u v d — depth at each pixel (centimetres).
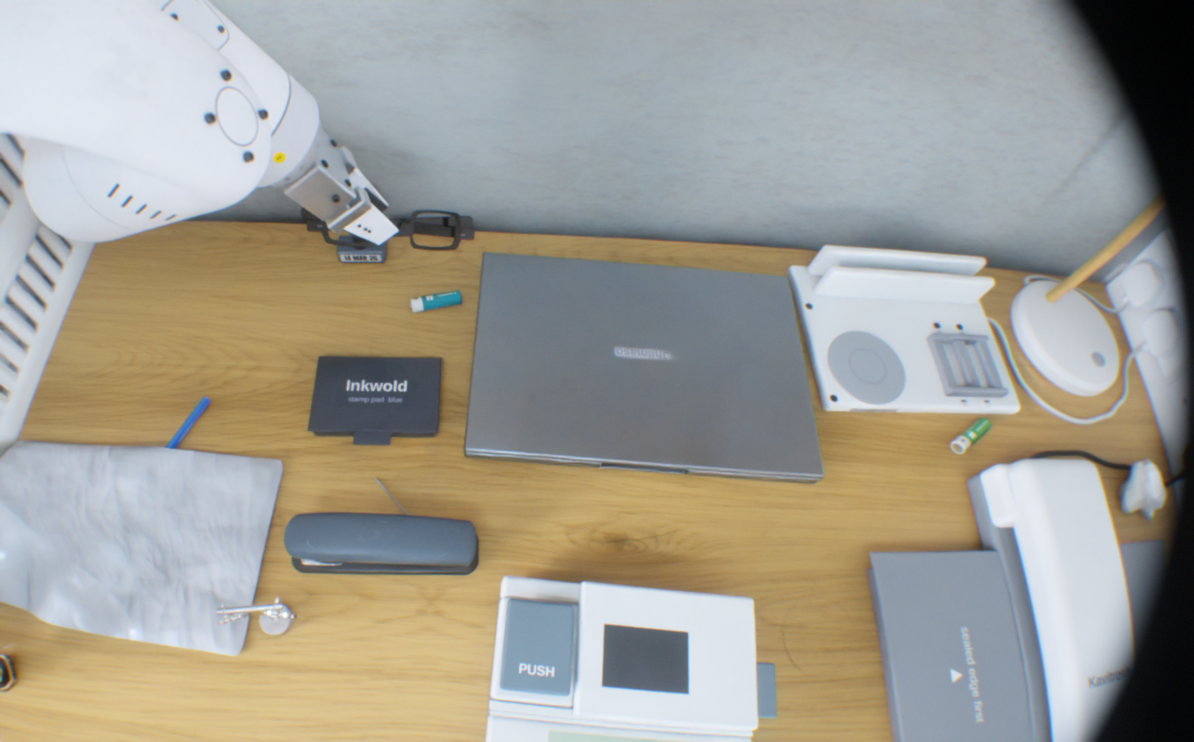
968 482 51.8
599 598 41.1
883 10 42.3
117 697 43.1
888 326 58.5
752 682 38.8
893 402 54.6
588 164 58.6
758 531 50.5
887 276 56.5
